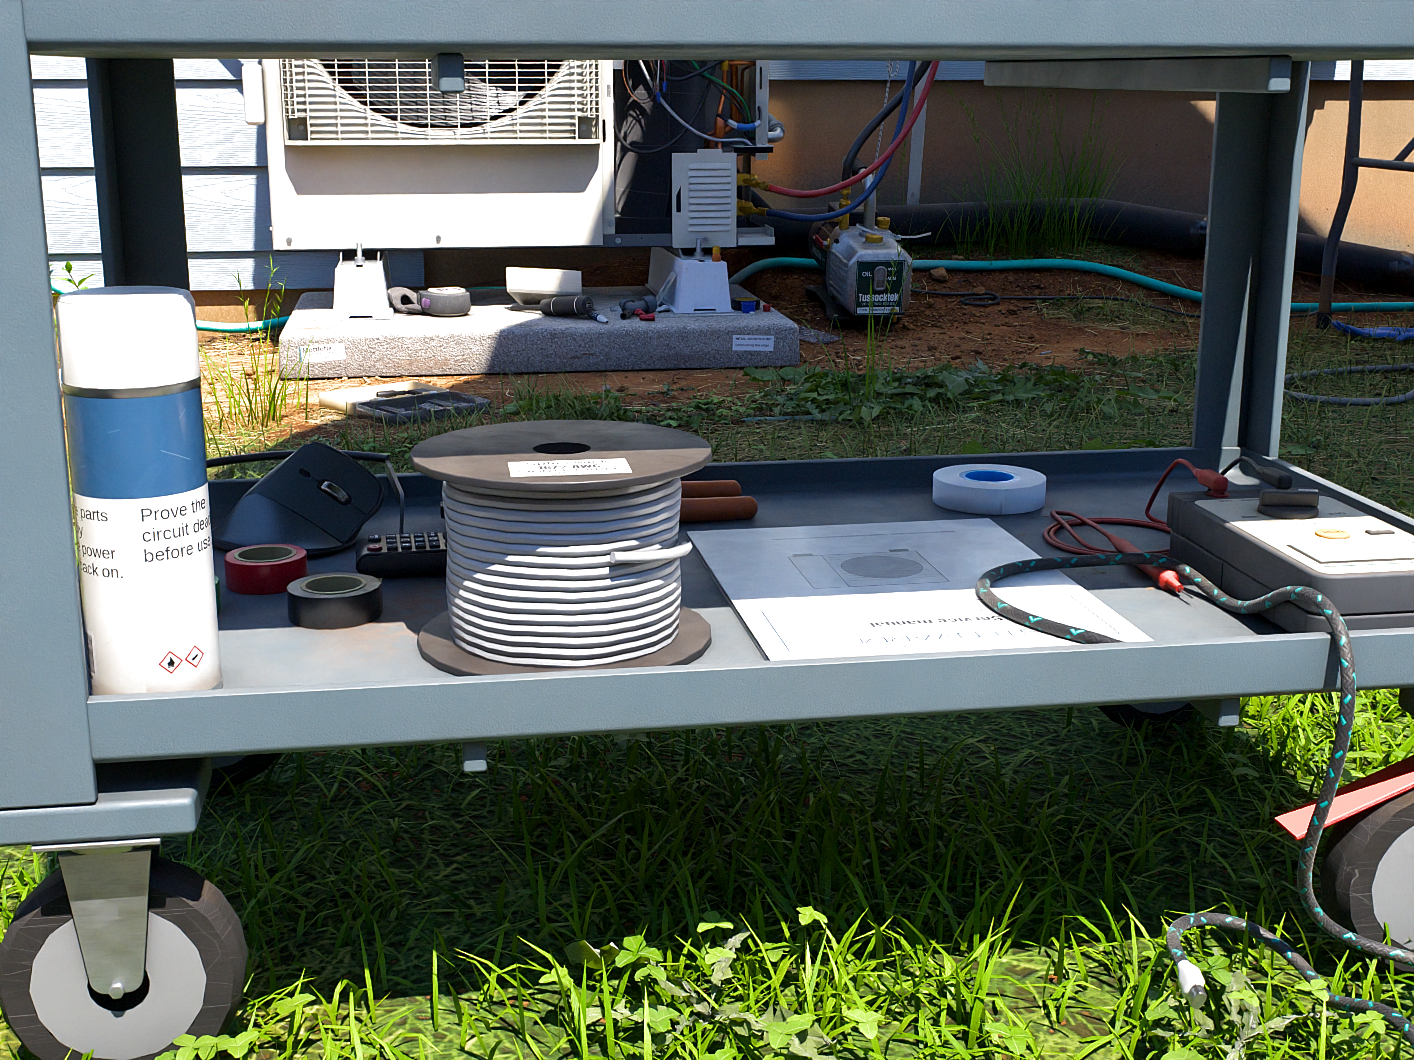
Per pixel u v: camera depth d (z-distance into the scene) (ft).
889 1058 3.076
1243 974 3.287
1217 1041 2.959
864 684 2.905
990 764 4.384
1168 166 13.268
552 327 10.041
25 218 2.513
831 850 3.634
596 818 3.892
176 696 2.726
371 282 10.288
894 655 2.918
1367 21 2.765
